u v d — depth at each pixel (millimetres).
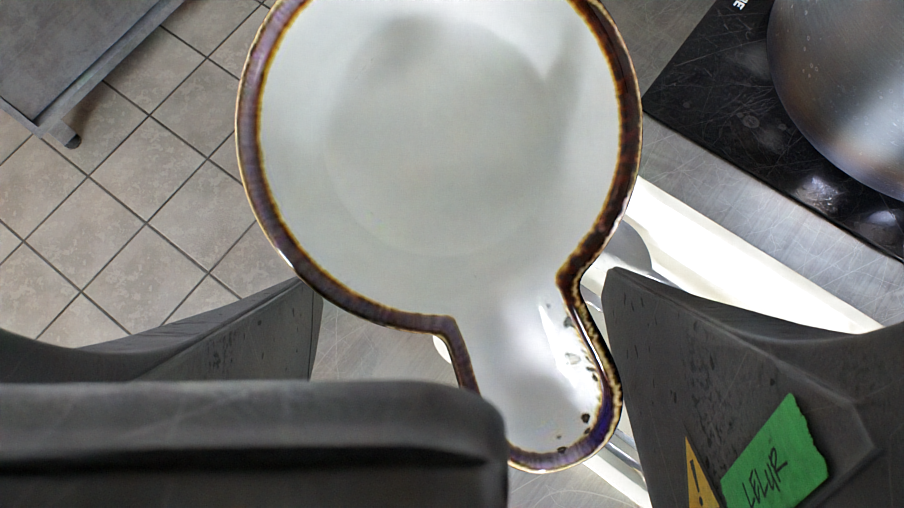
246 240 1427
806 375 69
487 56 168
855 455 61
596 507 422
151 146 1519
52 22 1294
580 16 128
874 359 59
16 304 1407
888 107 404
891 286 458
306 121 154
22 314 1399
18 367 54
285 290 127
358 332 469
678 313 103
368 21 151
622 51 126
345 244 153
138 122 1543
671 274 467
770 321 91
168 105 1554
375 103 171
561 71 151
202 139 1518
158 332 92
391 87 170
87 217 1467
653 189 444
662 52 532
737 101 509
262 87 129
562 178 160
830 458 65
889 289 458
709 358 93
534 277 143
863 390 60
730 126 502
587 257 133
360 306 135
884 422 58
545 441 141
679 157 500
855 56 404
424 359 460
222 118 1534
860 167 456
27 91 1335
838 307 411
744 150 495
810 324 438
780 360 75
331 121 166
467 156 173
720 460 91
